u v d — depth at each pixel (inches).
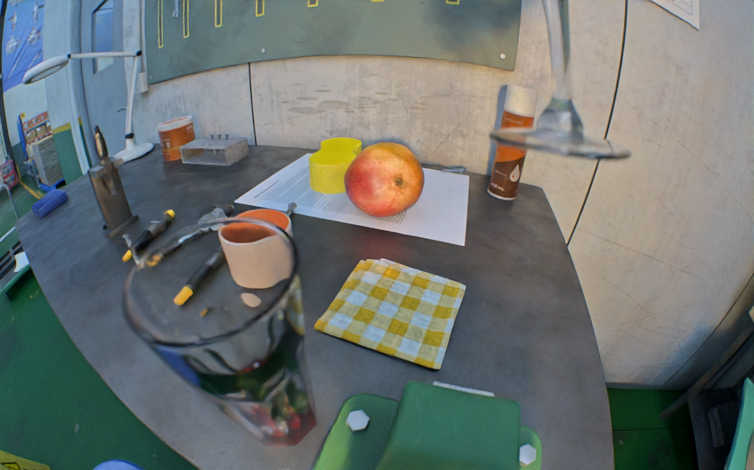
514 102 18.08
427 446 5.24
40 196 101.83
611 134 20.71
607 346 33.90
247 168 25.76
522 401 8.74
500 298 13.16
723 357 20.06
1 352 22.91
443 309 12.29
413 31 21.23
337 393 9.07
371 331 11.20
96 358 8.05
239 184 22.67
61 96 42.20
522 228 18.67
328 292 13.12
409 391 6.54
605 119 20.24
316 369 9.80
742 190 15.08
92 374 32.94
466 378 9.68
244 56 26.36
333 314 11.83
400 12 20.46
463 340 11.15
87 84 40.45
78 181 25.90
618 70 17.23
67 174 63.11
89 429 24.24
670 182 20.07
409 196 16.70
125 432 27.07
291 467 6.72
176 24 25.16
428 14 19.96
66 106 43.48
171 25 25.33
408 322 11.67
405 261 15.24
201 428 7.18
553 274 14.71
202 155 29.24
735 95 10.88
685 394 26.18
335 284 13.58
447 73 23.19
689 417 27.56
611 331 32.30
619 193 23.25
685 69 13.47
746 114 10.84
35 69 10.74
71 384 29.12
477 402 6.24
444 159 27.94
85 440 22.22
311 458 7.06
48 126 156.78
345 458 6.75
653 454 25.00
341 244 16.23
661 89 16.02
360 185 16.01
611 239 26.05
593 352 10.22
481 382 9.52
